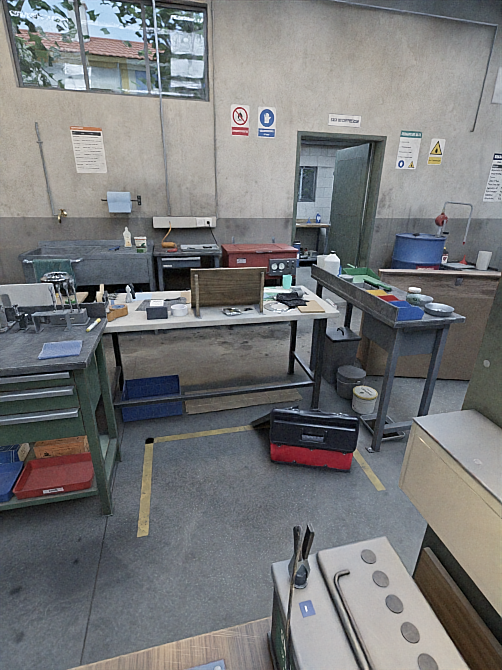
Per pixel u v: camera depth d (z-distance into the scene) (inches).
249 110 145.90
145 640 48.50
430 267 163.20
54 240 147.41
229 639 20.75
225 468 78.80
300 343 144.68
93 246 149.40
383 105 157.54
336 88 150.45
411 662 14.08
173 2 129.26
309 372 102.86
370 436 90.13
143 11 128.61
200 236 160.63
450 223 188.37
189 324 80.00
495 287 105.16
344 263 204.88
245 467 79.20
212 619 51.02
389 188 172.96
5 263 146.41
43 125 131.95
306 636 15.30
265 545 61.84
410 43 150.51
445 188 179.94
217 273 80.77
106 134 137.60
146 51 133.20
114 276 136.25
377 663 14.03
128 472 77.15
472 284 105.33
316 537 63.46
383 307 73.58
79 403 56.90
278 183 159.77
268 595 54.20
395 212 178.54
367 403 97.02
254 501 70.57
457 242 193.92
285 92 146.52
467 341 112.23
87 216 146.88
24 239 144.70
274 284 178.07
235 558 59.56
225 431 90.86
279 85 145.04
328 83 149.00
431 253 160.56
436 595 22.10
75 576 56.31
